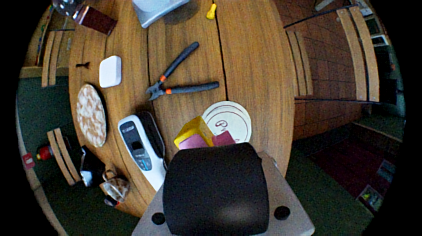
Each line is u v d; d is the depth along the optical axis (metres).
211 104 0.214
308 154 1.027
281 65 0.193
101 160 0.264
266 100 0.208
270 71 0.197
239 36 0.187
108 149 0.250
